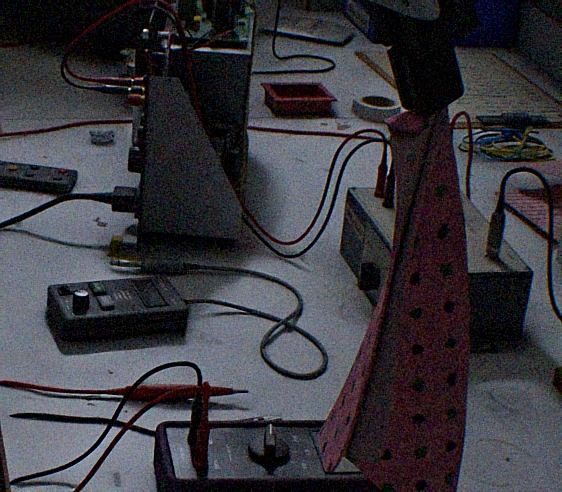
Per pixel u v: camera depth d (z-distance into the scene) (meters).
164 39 1.528
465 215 1.397
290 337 1.318
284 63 2.037
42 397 1.214
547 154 1.764
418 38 0.742
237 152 1.579
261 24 2.208
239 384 1.241
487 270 1.288
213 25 1.534
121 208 1.468
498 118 1.851
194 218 1.459
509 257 1.314
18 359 1.269
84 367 1.260
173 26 1.480
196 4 1.558
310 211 1.572
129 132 1.767
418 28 0.738
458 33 0.716
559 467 1.137
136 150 1.509
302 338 1.317
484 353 1.302
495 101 1.922
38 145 1.720
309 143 1.757
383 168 1.412
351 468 1.070
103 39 2.004
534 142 1.744
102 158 1.689
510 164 1.623
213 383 1.242
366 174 1.675
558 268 1.468
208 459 1.077
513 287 1.292
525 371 1.274
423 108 0.778
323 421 1.123
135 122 1.704
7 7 2.023
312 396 1.227
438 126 0.790
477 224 1.378
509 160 1.708
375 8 0.762
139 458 1.137
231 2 1.515
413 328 0.859
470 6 0.707
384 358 0.815
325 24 2.170
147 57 1.366
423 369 0.870
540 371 1.275
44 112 1.822
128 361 1.271
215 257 1.462
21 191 1.596
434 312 0.854
